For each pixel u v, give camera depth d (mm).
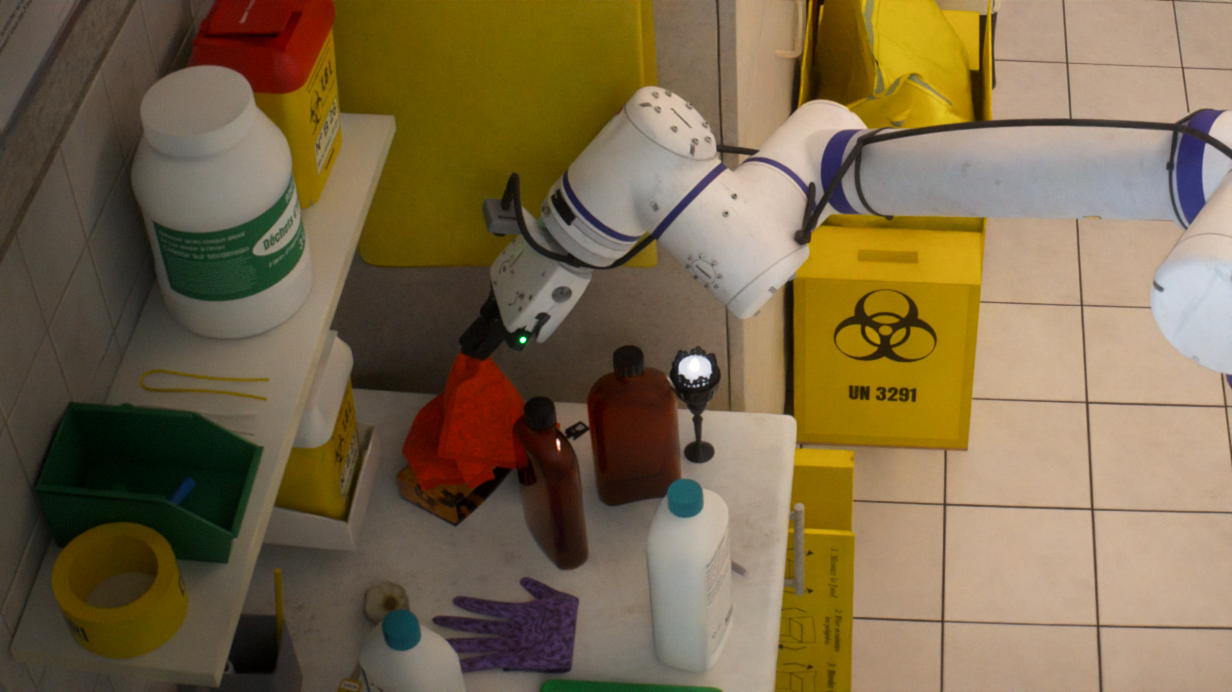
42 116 1592
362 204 1941
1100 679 3068
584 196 1983
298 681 1950
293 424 1716
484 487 2190
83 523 1560
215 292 1746
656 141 1950
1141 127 1791
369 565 2101
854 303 3242
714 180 1974
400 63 2052
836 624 2534
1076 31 4416
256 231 1728
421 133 2092
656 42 2145
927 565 3245
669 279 2352
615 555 2128
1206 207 1653
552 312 2035
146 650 1502
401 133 2091
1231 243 1581
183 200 1687
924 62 3281
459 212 2150
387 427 2262
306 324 1807
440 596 2073
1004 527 3313
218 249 1717
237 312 1763
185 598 1538
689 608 1939
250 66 1815
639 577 2105
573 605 2046
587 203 1982
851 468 2486
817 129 2073
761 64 2523
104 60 1710
